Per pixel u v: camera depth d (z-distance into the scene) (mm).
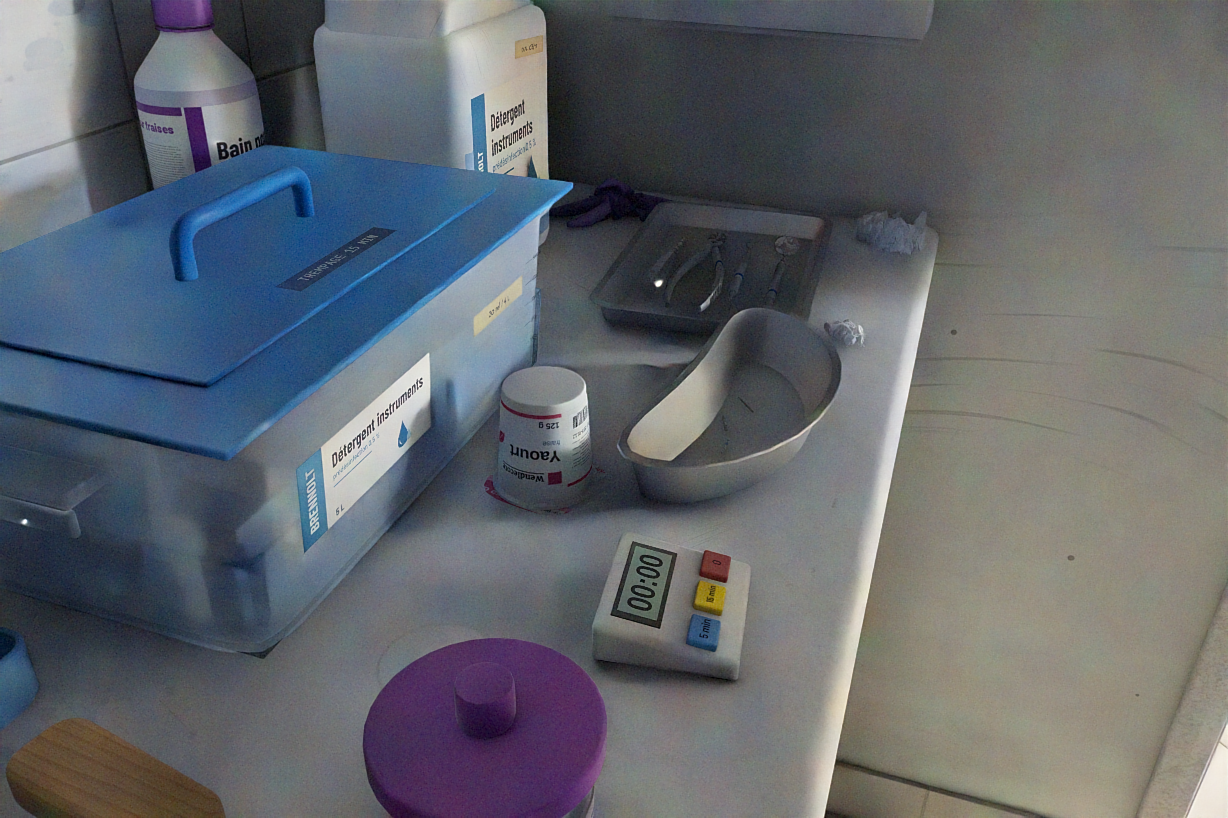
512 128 866
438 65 761
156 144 772
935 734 1382
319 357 480
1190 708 1220
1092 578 1200
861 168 1070
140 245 592
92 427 425
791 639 521
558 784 350
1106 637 1230
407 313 527
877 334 839
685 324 825
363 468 542
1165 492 1123
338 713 472
